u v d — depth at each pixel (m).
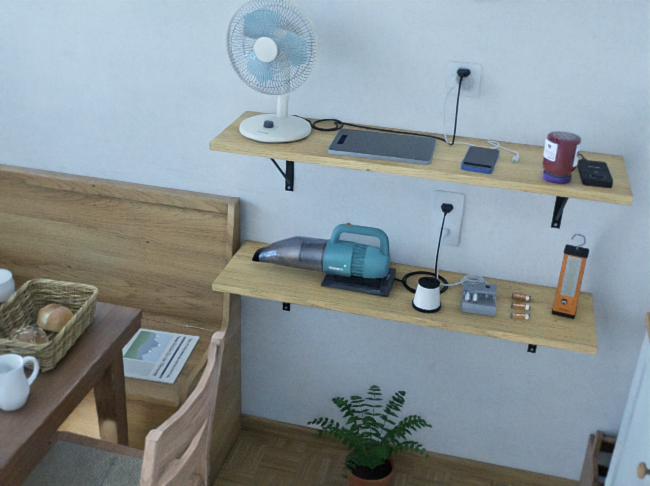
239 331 2.492
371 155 1.892
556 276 2.178
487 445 2.479
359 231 2.088
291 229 2.324
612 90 1.933
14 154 2.456
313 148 1.943
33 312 1.902
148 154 2.336
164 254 2.409
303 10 1.858
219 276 2.167
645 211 2.040
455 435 2.493
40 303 1.914
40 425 1.554
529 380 2.341
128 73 2.240
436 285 2.025
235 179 2.299
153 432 1.398
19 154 2.451
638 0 1.833
